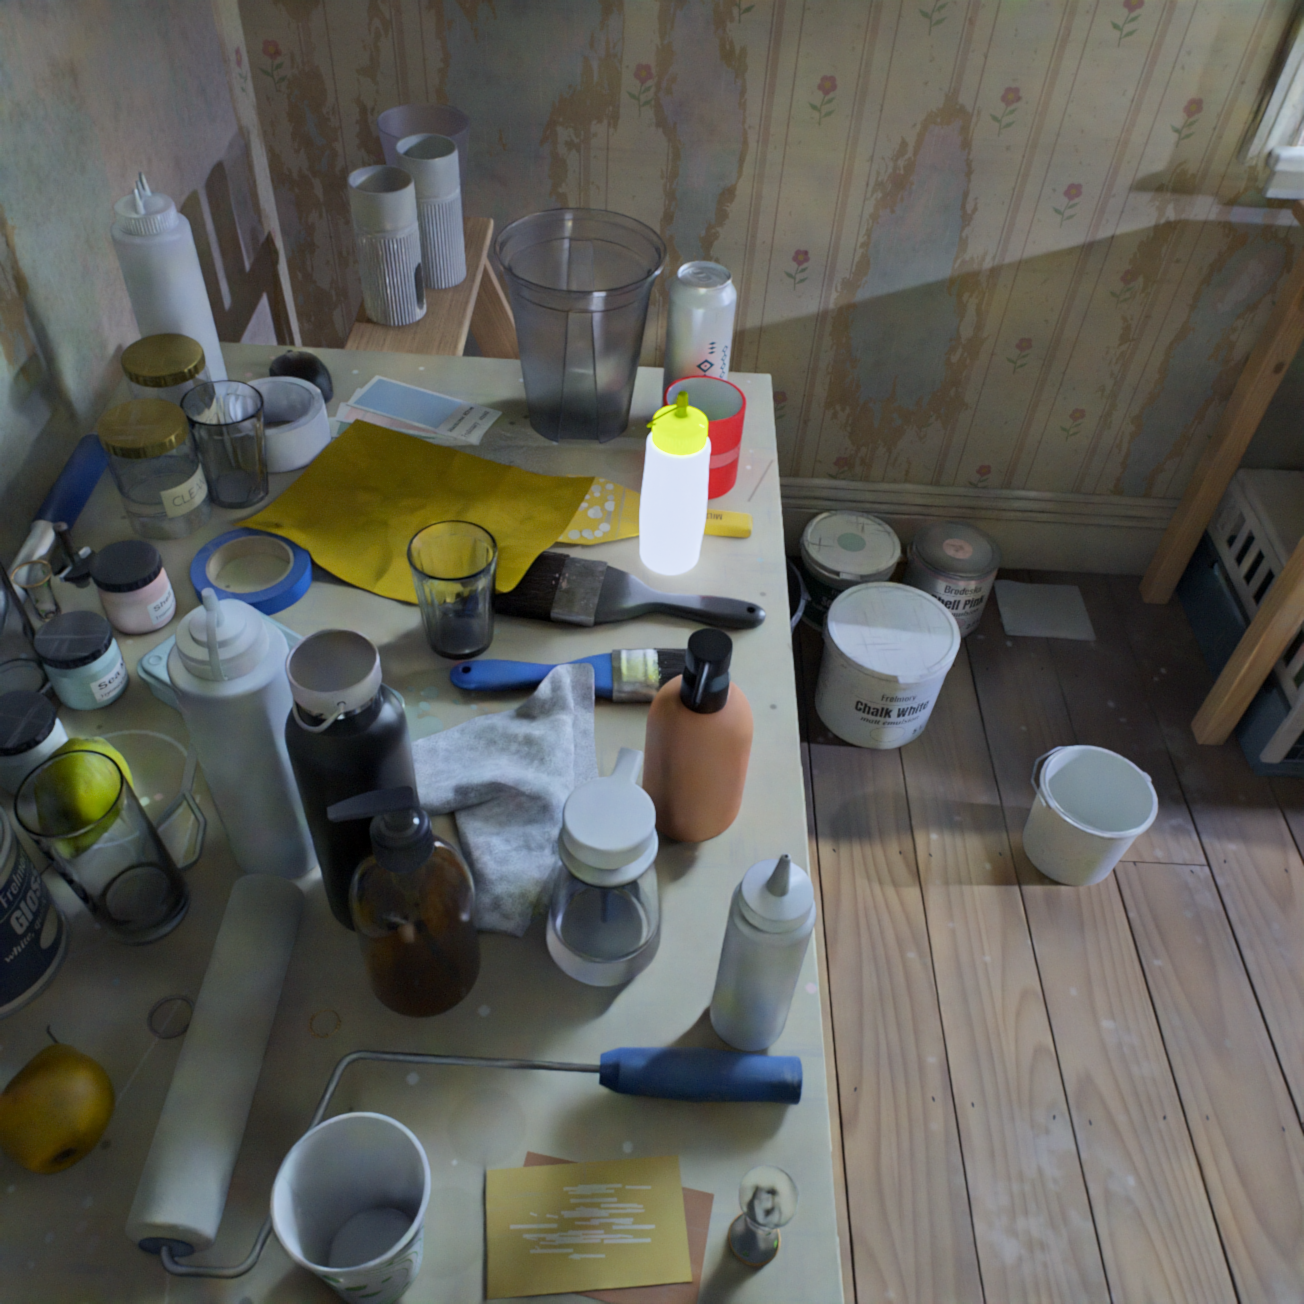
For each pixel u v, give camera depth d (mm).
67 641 917
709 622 1045
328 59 1685
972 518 2241
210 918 826
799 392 2068
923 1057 1621
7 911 725
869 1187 1498
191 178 1506
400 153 1500
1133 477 2182
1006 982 1706
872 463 2175
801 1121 748
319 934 822
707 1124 744
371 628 1028
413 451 1199
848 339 1989
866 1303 1405
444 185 1522
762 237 1862
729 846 890
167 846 865
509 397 1277
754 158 1771
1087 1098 1593
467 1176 715
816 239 1862
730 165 1780
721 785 825
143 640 1005
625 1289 676
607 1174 718
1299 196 1777
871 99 1705
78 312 1226
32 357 1139
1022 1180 1514
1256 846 1896
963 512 2226
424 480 1169
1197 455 2142
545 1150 728
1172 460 2152
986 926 1769
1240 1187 1522
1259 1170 1538
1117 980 1718
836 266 1894
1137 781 1796
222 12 1582
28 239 1121
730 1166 727
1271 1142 1564
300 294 1956
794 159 1771
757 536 1139
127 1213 691
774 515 1162
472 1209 702
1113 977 1721
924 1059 1619
